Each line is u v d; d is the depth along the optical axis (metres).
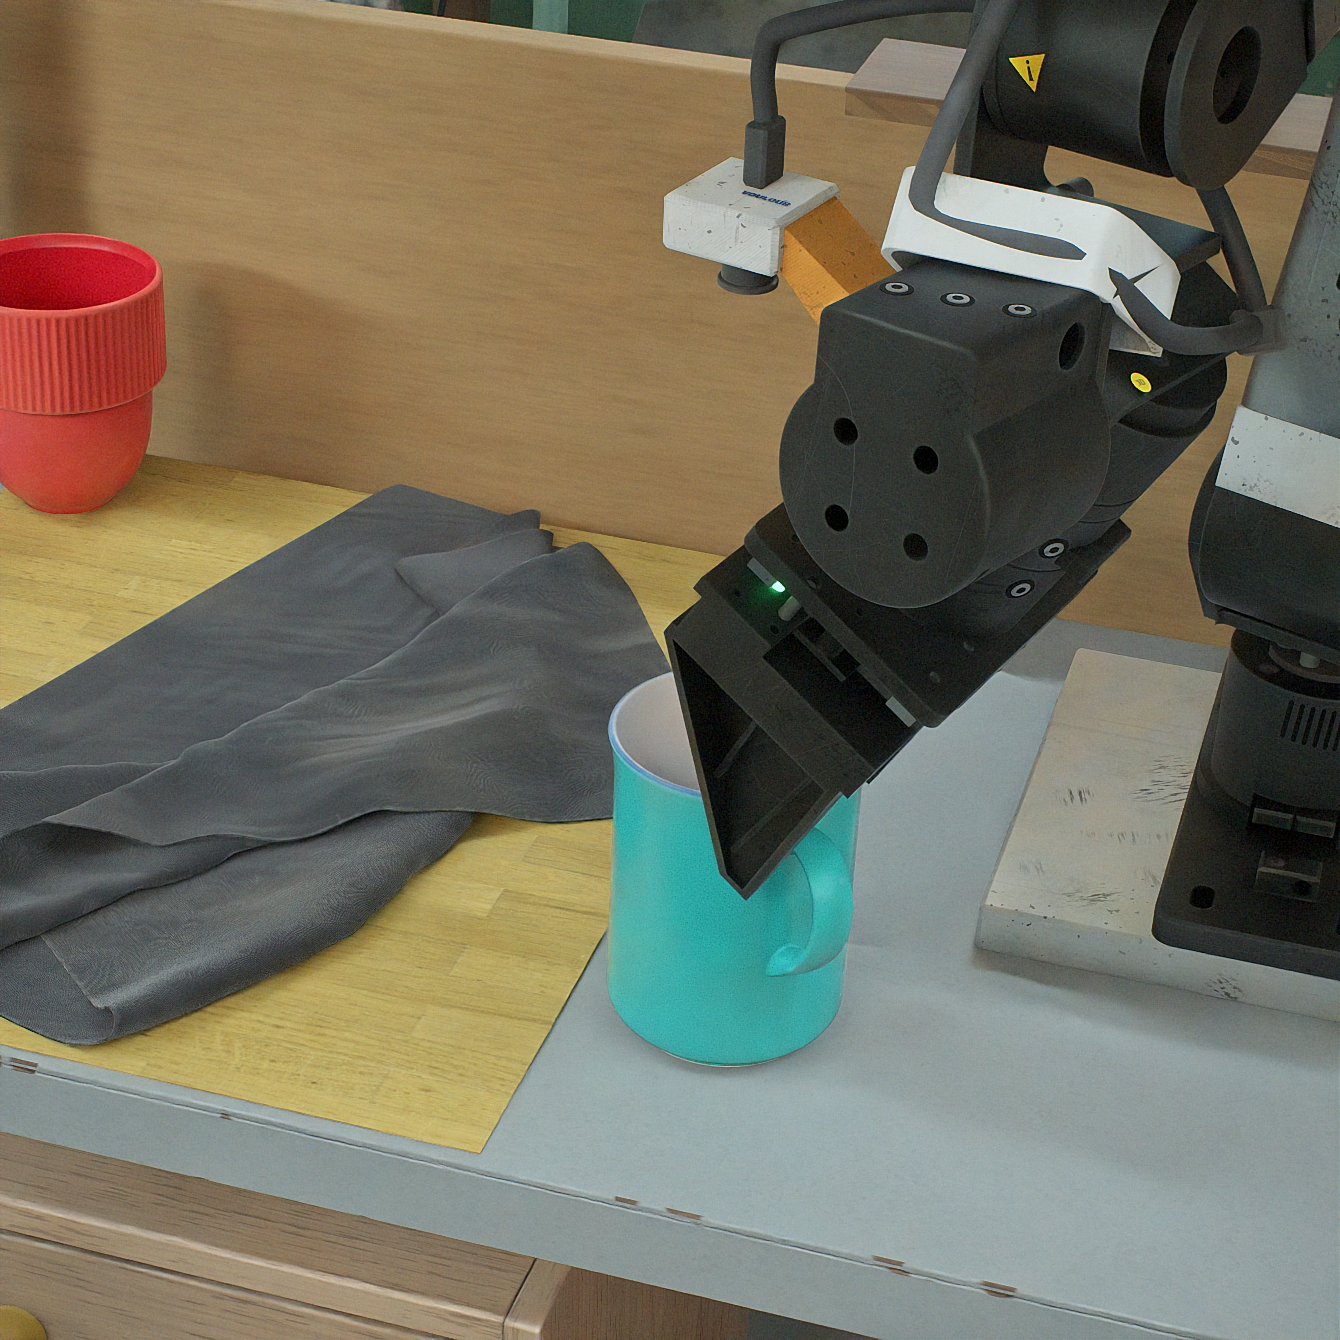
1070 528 0.767
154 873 0.971
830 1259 0.841
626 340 1.223
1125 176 1.128
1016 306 0.689
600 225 1.201
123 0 1.215
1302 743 0.969
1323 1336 0.817
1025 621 0.819
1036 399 0.693
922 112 1.140
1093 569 0.778
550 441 1.256
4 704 1.078
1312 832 0.979
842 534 0.706
